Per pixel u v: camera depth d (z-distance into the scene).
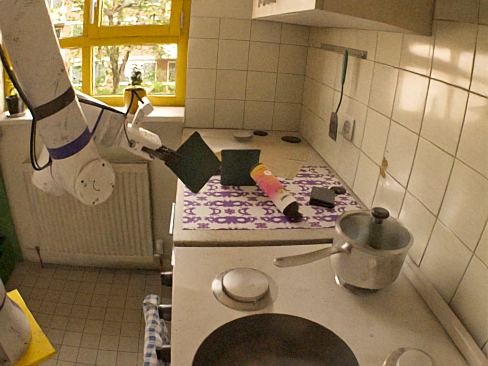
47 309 1.569
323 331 0.509
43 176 0.694
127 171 1.666
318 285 0.732
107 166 0.656
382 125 0.978
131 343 1.492
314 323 0.520
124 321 1.620
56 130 0.548
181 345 0.549
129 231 1.813
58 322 1.505
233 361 0.479
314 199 1.055
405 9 0.676
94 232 1.780
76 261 1.947
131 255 1.877
